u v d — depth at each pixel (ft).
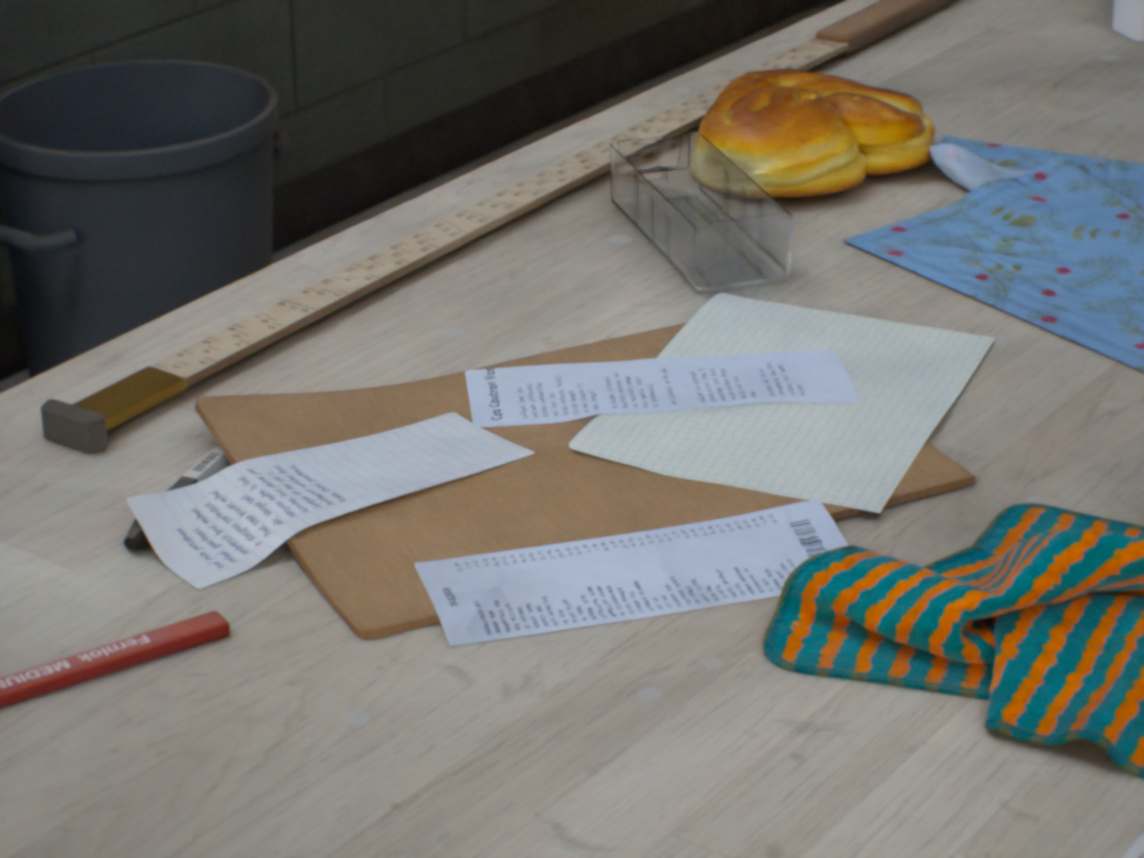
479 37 13.544
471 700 3.261
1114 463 3.842
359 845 2.975
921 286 4.459
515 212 4.705
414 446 3.873
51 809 3.039
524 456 3.820
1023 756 3.128
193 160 9.722
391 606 3.450
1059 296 4.400
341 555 3.569
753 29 15.772
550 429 3.921
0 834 2.990
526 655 3.360
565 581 3.507
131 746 3.165
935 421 3.944
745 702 3.251
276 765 3.128
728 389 4.029
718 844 2.972
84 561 3.594
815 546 3.609
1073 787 3.065
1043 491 3.762
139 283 9.898
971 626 3.340
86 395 4.087
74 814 3.030
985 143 5.110
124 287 9.902
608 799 3.058
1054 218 4.680
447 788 3.082
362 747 3.164
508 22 13.718
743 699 3.258
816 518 3.660
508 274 4.519
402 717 3.226
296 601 3.490
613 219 4.752
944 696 3.257
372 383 4.118
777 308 4.350
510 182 4.931
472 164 13.721
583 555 3.572
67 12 11.060
